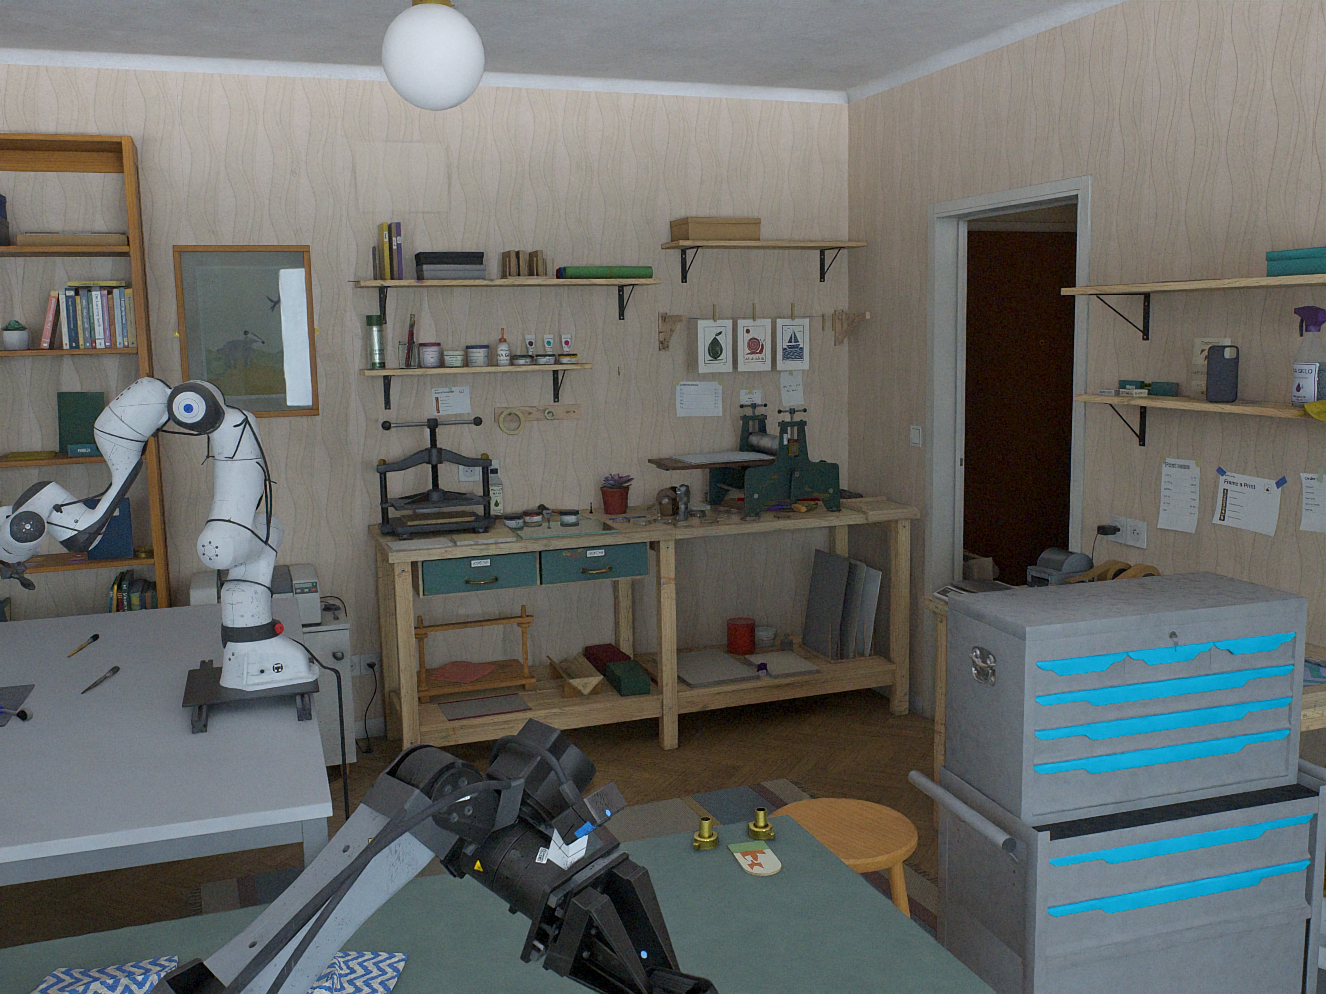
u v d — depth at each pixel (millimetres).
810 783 4183
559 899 900
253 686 2702
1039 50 3930
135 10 3592
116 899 3410
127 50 4090
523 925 1698
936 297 4593
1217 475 3333
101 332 3998
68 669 3033
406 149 4537
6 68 4049
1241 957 2170
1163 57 3417
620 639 4991
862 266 5121
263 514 2797
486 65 4458
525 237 4735
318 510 4589
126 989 1471
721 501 5003
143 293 4046
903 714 4895
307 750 2410
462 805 914
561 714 4399
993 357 5523
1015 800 2069
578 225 4802
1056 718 2057
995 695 2113
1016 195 4077
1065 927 2047
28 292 4157
